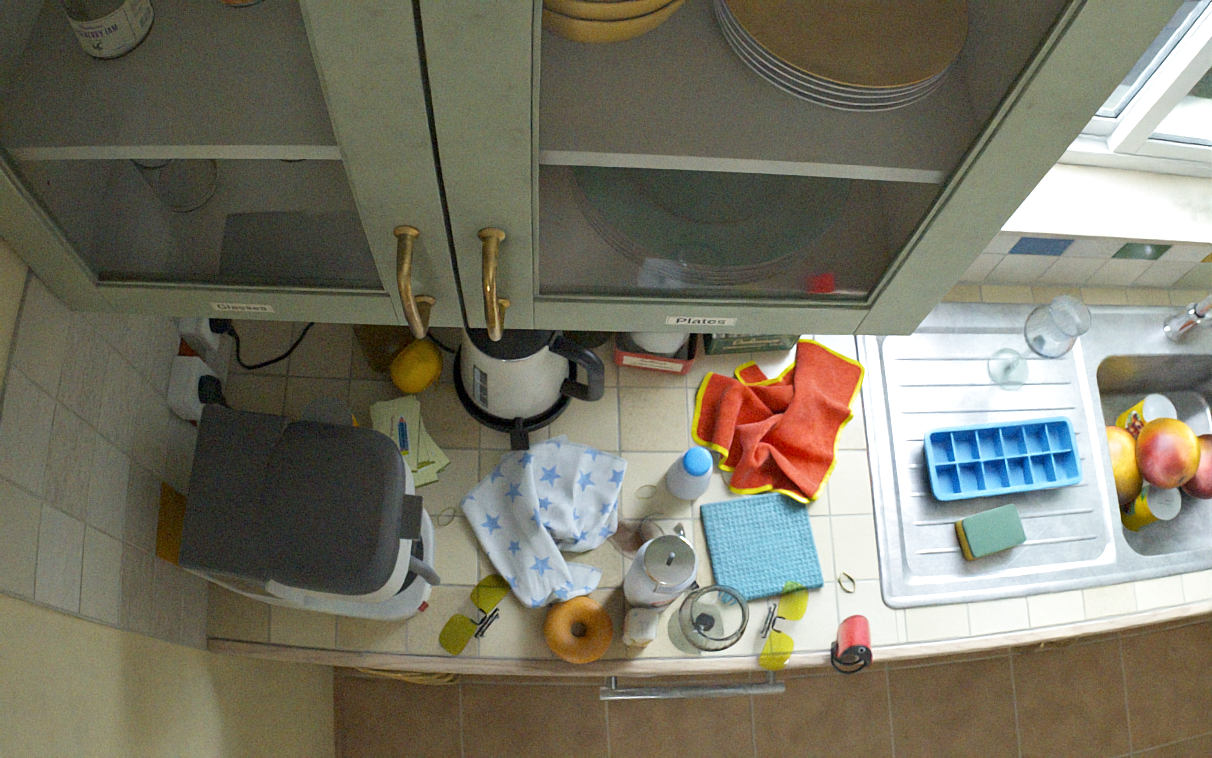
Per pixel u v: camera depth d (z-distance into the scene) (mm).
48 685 644
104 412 834
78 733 682
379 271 733
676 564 1028
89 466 789
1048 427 1477
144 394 947
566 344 1179
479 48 497
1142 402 1638
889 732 2065
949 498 1367
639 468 1335
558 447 1322
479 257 716
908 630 1299
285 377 1283
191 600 1045
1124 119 1452
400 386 1263
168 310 763
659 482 1332
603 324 846
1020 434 1454
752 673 2078
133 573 873
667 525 1305
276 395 1267
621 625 1228
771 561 1300
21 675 598
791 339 1424
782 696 2065
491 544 1237
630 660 1210
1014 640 1317
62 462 729
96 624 772
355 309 786
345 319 803
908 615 1309
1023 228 1419
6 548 603
